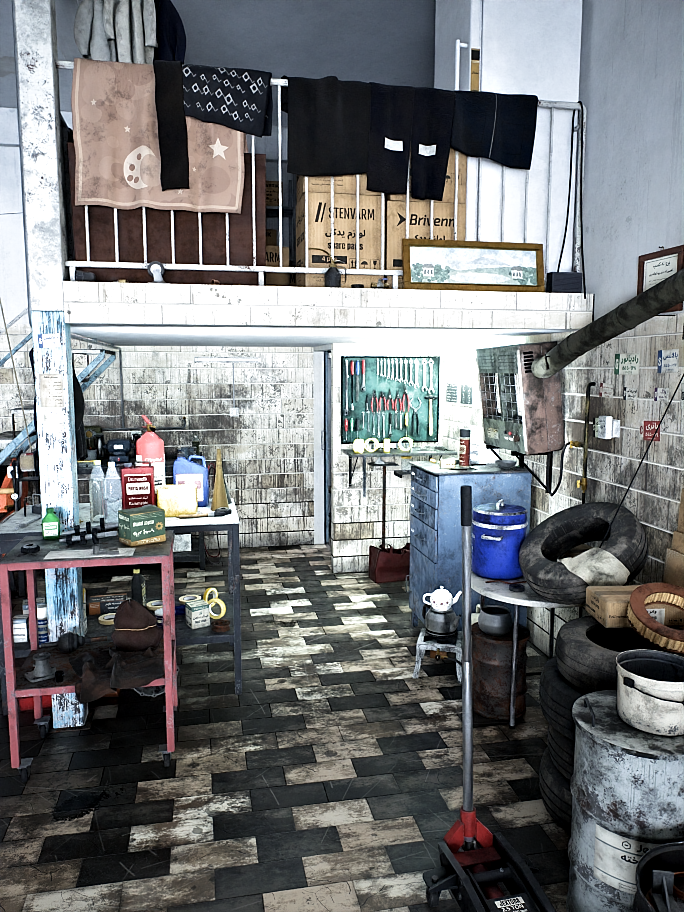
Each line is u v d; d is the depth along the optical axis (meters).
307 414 6.668
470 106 3.419
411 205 3.481
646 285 3.192
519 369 3.820
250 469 6.626
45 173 3.031
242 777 2.939
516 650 3.298
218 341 5.252
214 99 3.153
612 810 1.991
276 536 6.754
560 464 3.853
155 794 2.822
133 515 2.954
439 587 4.161
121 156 3.140
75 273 3.118
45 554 2.847
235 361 6.442
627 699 2.059
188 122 3.147
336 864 2.424
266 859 2.448
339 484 5.781
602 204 3.534
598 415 3.580
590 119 3.622
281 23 4.392
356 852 2.484
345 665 4.050
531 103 3.457
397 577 5.651
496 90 3.543
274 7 4.198
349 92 3.290
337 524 5.820
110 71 3.068
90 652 3.110
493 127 3.420
